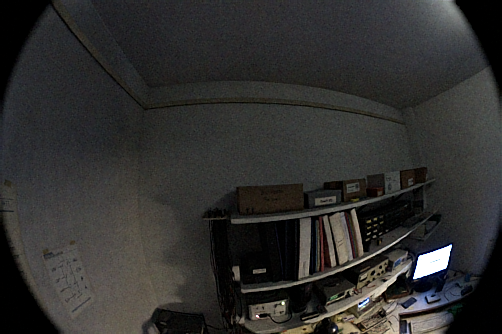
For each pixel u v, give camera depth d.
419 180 0.809
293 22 0.555
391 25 0.380
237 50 0.763
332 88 1.135
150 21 0.437
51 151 0.223
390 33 0.436
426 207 0.975
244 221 0.592
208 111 1.007
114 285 0.410
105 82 0.489
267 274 0.600
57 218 0.220
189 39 0.628
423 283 0.496
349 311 0.718
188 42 0.648
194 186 0.923
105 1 0.200
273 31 0.625
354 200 0.707
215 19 0.528
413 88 0.838
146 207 0.859
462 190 0.505
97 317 0.184
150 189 0.882
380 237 0.802
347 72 0.897
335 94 1.164
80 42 0.229
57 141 0.252
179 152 0.943
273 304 0.588
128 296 0.471
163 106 0.959
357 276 0.658
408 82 0.789
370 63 0.742
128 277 0.548
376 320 0.478
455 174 0.620
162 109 0.971
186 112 0.988
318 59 0.816
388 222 0.864
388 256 0.761
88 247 0.346
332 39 0.627
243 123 1.021
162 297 0.749
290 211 0.682
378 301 0.664
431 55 0.395
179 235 0.861
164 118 0.964
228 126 1.006
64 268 0.169
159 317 0.572
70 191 0.315
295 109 1.084
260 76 1.028
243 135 1.008
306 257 0.616
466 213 0.398
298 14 0.501
